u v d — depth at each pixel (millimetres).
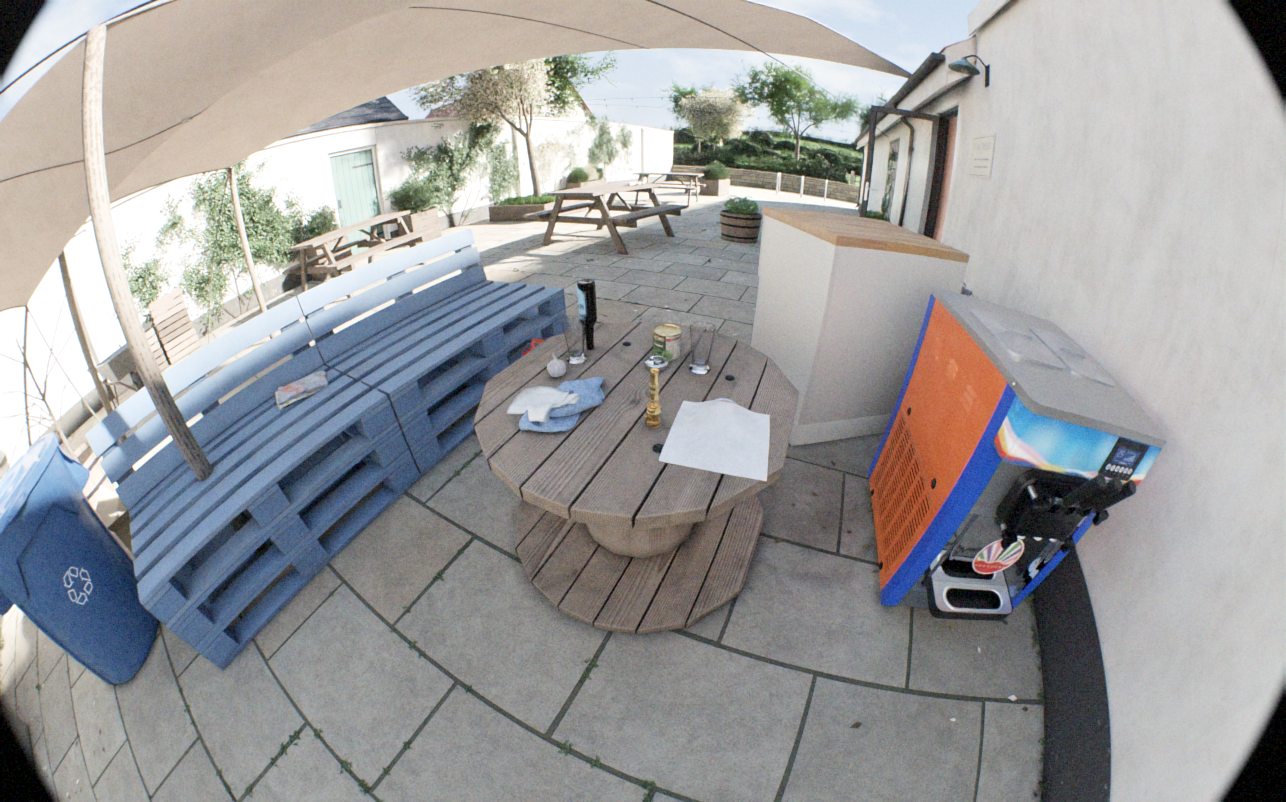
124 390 2231
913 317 1422
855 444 1709
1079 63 562
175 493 778
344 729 665
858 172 40151
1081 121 706
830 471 1571
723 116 22109
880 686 814
